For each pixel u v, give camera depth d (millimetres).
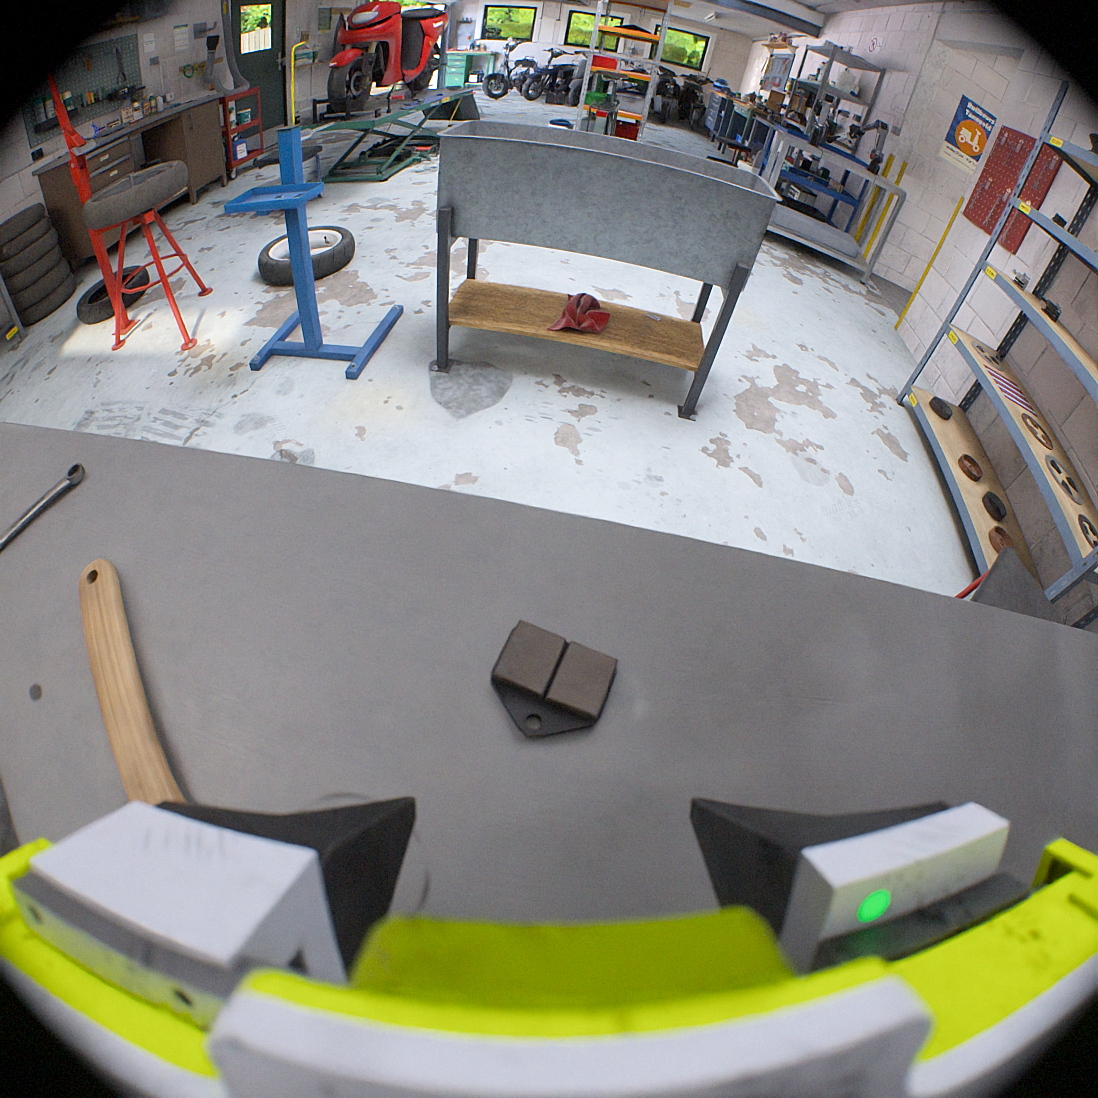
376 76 2554
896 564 1451
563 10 5606
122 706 141
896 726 195
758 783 176
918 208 2654
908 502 1638
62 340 1616
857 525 1517
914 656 217
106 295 1823
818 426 1780
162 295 1845
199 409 1422
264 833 66
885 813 74
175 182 1154
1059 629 246
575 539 228
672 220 1161
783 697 198
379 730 170
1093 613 1087
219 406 1438
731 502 1478
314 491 223
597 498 1411
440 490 233
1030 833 163
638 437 1572
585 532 231
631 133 3799
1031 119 1038
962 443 1768
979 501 1557
